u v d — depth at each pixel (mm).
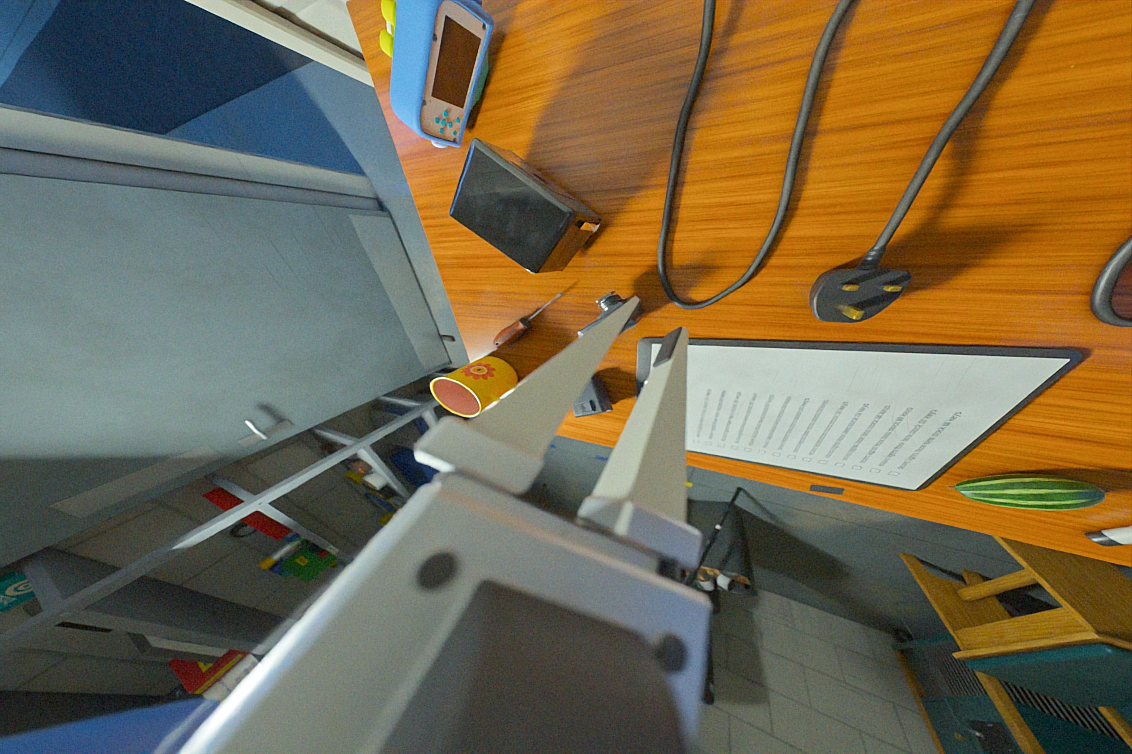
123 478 828
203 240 859
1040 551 1022
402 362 1559
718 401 333
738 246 236
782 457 349
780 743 1542
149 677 1094
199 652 922
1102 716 1294
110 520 928
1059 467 248
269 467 1275
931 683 1587
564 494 2507
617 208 252
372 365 1413
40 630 620
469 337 436
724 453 381
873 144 177
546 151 245
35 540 730
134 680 1061
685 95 194
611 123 217
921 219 189
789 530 1670
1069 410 221
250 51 1098
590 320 335
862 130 175
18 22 1461
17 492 695
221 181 900
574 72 207
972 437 255
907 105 164
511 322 384
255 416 1060
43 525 735
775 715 1634
